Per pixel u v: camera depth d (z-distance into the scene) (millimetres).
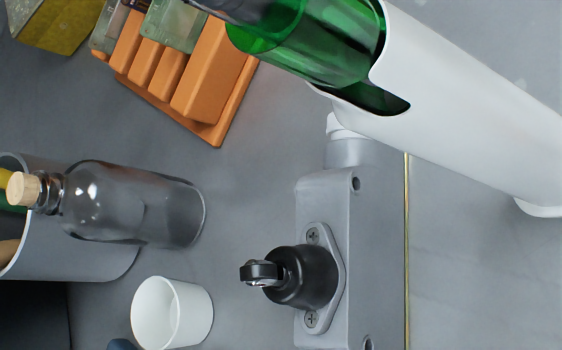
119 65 378
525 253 243
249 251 331
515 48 259
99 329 399
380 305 254
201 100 337
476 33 271
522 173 184
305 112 323
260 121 341
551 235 238
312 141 317
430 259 268
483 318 250
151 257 379
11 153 349
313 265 228
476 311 252
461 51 142
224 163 353
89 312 409
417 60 123
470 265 256
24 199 288
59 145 462
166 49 352
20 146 498
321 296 231
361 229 249
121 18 382
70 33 450
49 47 453
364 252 249
